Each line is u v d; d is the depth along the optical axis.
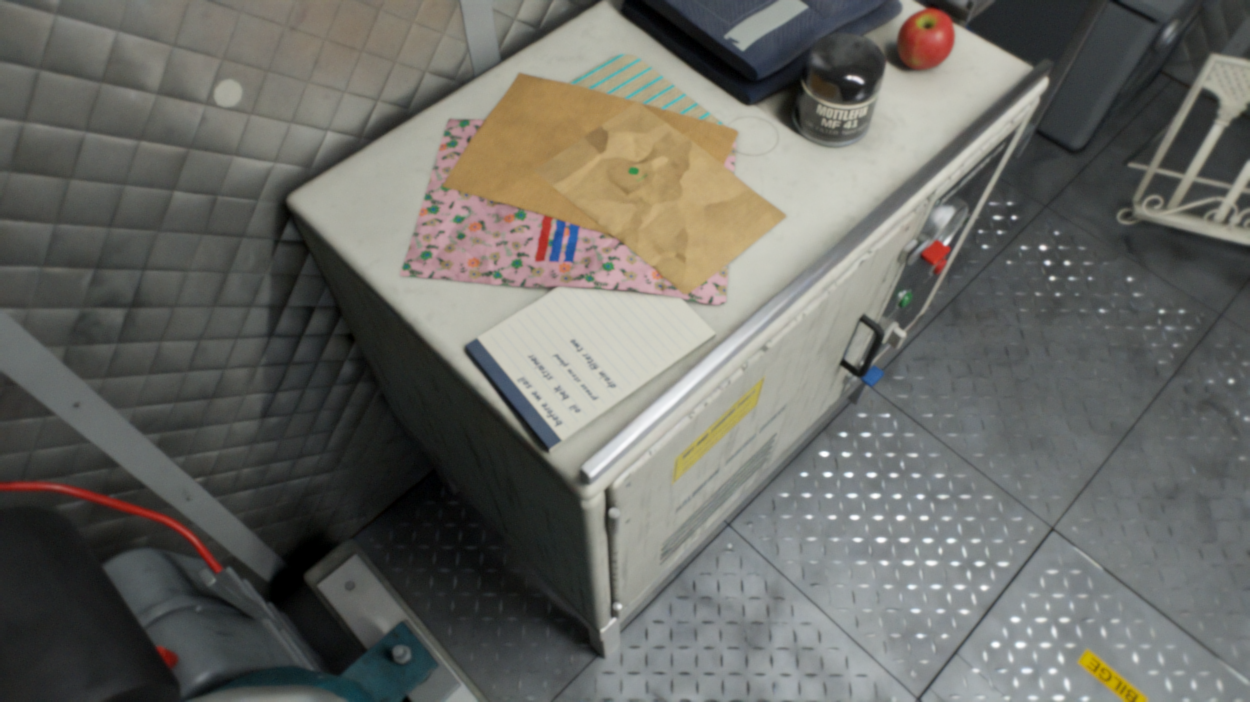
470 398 0.880
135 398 1.024
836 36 0.964
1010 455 1.736
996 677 1.511
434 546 1.636
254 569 1.458
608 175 0.975
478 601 1.581
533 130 1.014
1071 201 2.091
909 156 1.002
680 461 0.934
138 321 0.956
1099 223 2.055
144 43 0.766
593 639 1.471
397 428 1.509
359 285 0.952
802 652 1.533
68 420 0.970
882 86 1.064
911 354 1.862
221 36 0.815
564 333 0.863
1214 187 2.115
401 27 0.961
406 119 1.056
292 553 1.520
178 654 0.987
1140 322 1.905
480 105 1.046
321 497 1.471
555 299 0.885
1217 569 1.612
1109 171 2.143
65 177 0.792
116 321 0.934
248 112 0.888
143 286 0.931
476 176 0.977
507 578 1.604
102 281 0.890
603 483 0.794
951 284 1.960
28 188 0.773
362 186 0.977
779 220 0.948
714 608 1.574
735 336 0.844
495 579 1.603
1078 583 1.599
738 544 1.638
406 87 1.023
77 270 0.861
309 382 1.247
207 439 1.164
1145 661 1.525
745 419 1.035
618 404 0.827
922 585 1.597
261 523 1.389
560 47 1.102
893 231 0.988
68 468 1.018
